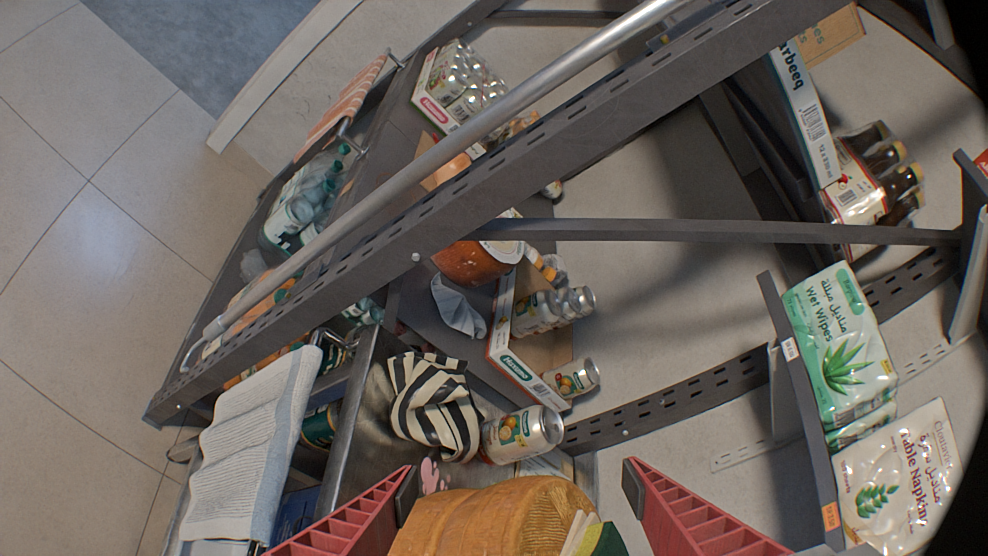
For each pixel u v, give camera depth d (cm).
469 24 124.4
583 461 84.0
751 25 36.1
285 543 11.4
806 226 52.7
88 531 82.9
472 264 86.9
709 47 38.6
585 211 139.9
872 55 84.3
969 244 40.5
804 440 60.3
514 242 94.7
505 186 52.4
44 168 111.5
